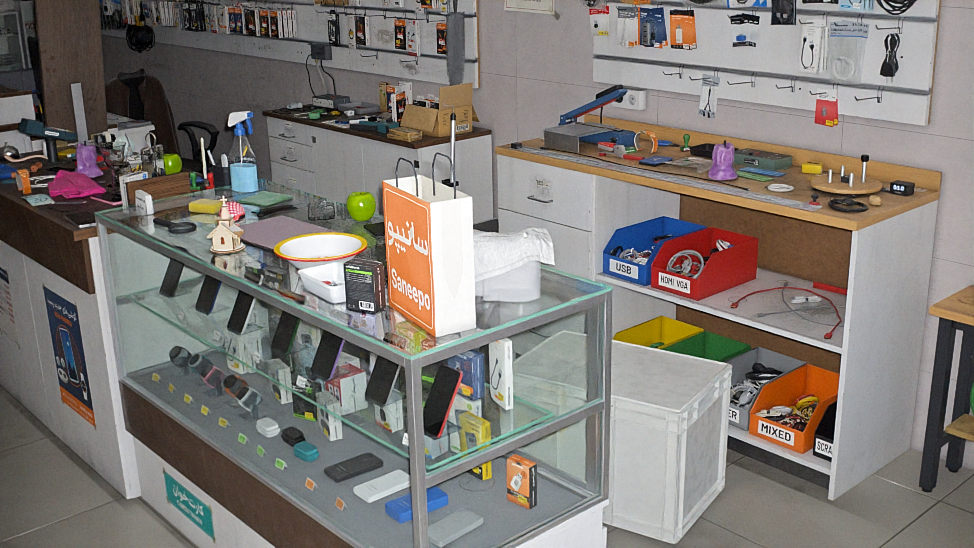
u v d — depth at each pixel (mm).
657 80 4016
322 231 2797
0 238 3715
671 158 3751
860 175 3486
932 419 3233
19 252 3647
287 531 2578
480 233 2283
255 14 5817
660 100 4067
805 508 3244
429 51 4993
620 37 4046
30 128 3846
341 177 5064
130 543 3134
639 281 3731
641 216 3958
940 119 3254
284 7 5758
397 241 2173
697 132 3949
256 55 6189
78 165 3680
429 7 4835
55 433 3808
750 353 3802
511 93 4682
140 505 3342
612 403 3055
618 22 4033
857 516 3191
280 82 6112
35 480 3503
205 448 2843
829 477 3332
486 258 2233
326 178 5165
